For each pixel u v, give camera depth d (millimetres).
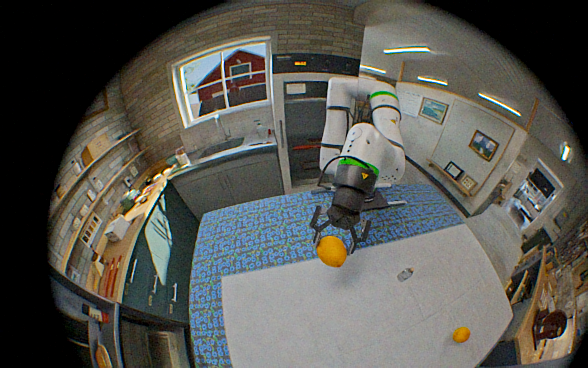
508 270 1495
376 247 690
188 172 985
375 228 755
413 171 2787
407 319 507
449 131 1704
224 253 631
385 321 506
